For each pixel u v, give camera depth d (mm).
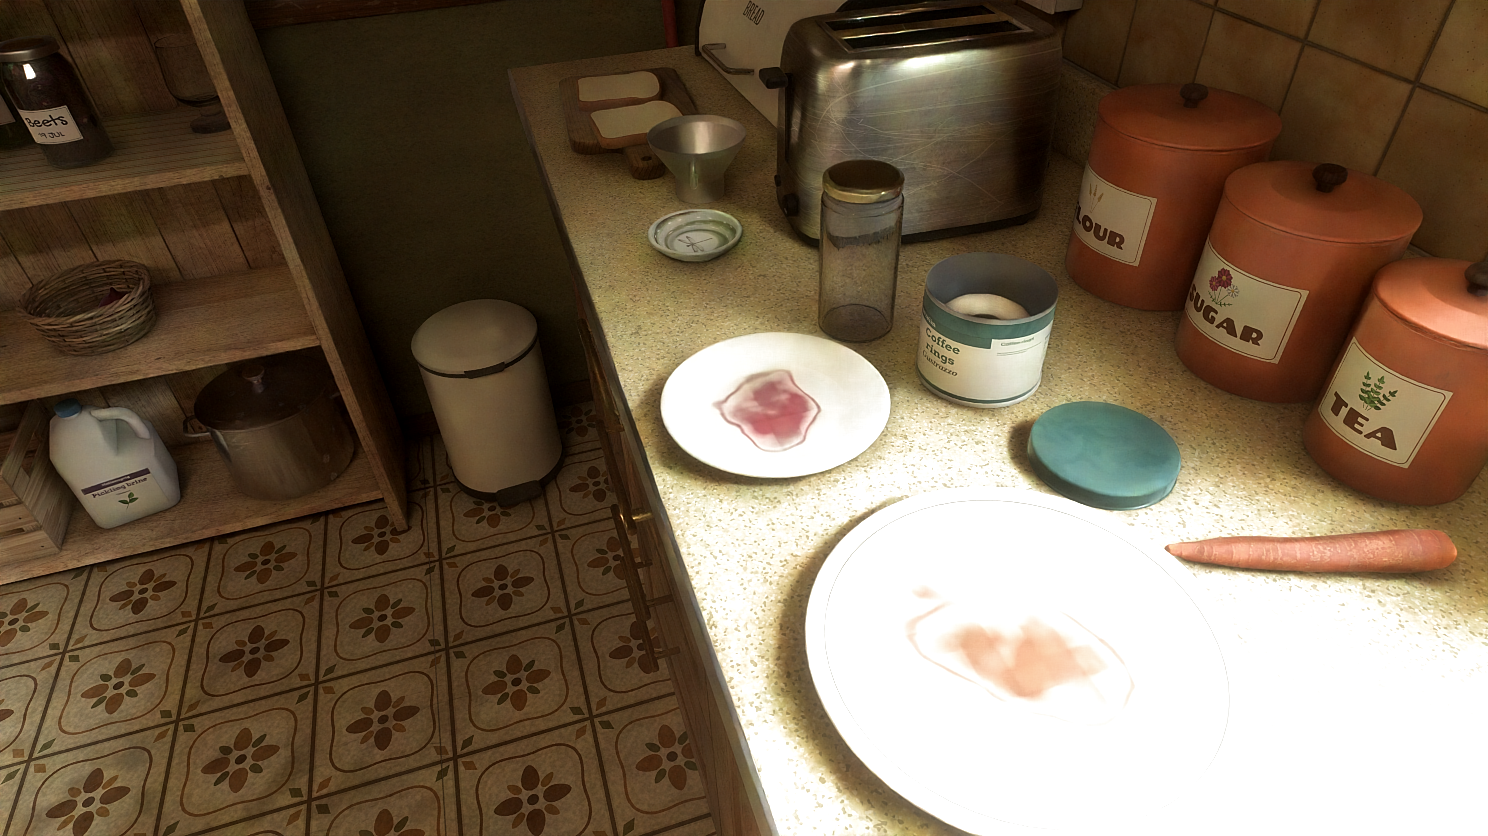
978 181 879
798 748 489
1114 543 575
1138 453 642
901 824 455
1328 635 535
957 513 600
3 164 1367
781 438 678
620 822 1384
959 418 700
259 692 1584
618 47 1719
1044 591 559
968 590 562
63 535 1721
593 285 870
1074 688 506
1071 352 763
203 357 1519
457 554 1822
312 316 1531
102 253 1644
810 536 609
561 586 1750
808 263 891
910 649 529
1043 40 818
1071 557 576
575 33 1679
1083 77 1017
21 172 1342
